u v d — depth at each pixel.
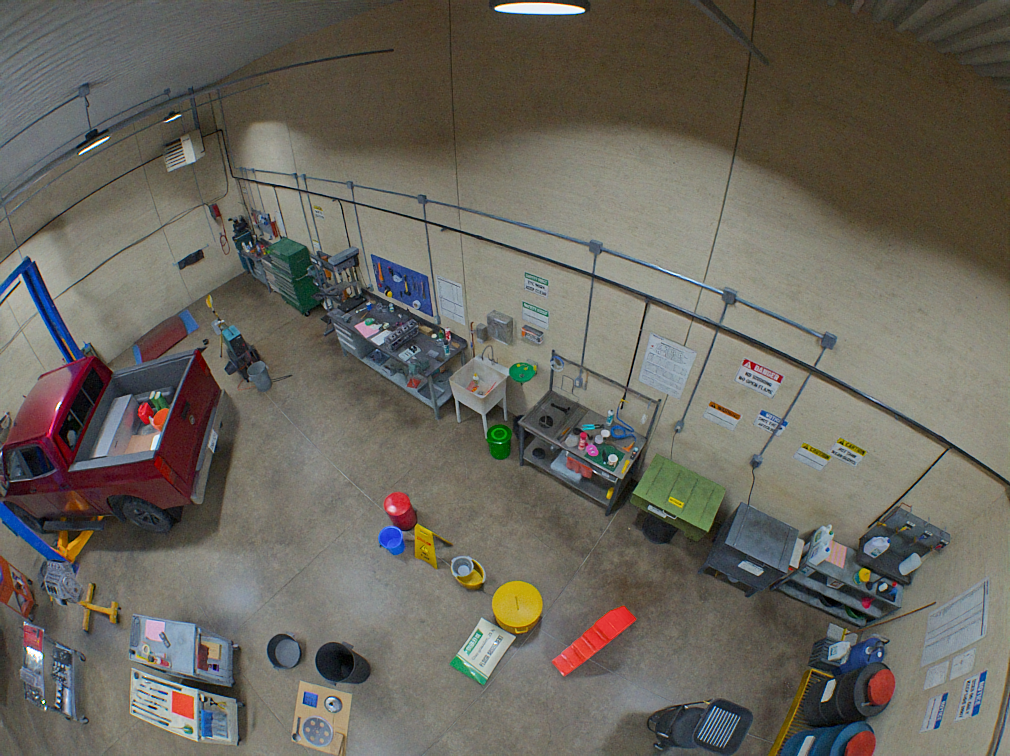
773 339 2.871
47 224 3.881
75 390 3.135
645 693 3.016
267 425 5.448
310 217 6.290
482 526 4.474
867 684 1.934
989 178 1.108
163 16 1.018
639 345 3.766
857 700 1.853
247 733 2.302
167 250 7.037
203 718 1.793
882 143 1.581
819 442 3.023
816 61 1.557
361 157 4.597
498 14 2.545
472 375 5.432
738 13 1.654
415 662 3.265
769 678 2.916
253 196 7.522
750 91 1.961
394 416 5.678
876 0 0.880
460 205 4.110
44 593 2.359
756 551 3.277
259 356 6.628
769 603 3.575
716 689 2.943
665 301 3.266
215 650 2.730
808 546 3.410
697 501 3.700
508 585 3.434
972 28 0.441
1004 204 1.093
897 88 1.295
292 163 5.714
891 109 1.408
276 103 5.044
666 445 4.268
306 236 6.776
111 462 2.950
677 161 2.581
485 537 4.371
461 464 5.110
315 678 2.979
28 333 4.158
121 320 6.512
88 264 5.260
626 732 2.721
